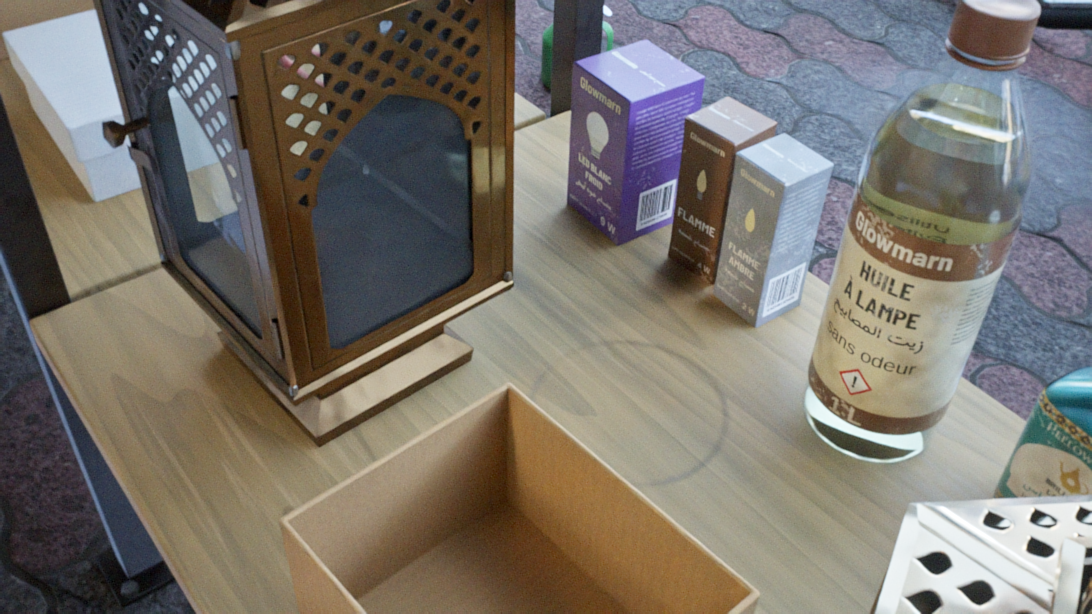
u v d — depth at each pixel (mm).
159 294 701
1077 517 305
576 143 747
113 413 620
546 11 1699
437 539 549
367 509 493
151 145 551
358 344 558
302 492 581
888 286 525
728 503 583
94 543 913
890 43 1649
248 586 534
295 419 613
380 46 467
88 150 777
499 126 546
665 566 479
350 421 610
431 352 641
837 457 610
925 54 1625
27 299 674
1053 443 527
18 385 1052
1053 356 1121
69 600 867
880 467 605
